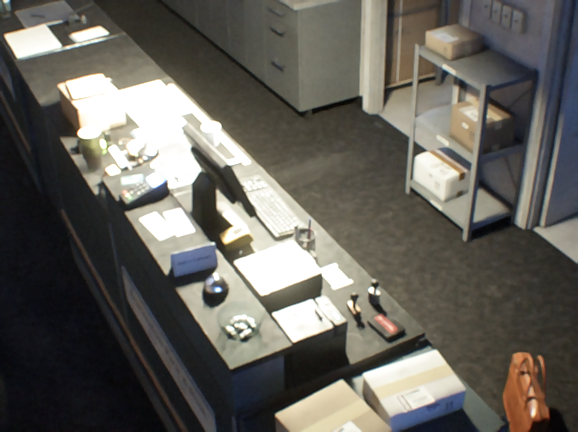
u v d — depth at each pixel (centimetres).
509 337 394.2
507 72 418.9
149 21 753.9
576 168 455.7
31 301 426.6
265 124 579.6
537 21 406.1
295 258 271.8
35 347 397.4
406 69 606.9
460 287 427.1
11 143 569.6
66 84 390.7
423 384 237.4
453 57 430.5
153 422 356.6
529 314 407.4
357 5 549.6
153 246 276.5
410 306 416.2
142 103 403.0
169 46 702.0
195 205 308.2
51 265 452.1
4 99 552.0
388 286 429.9
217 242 306.7
